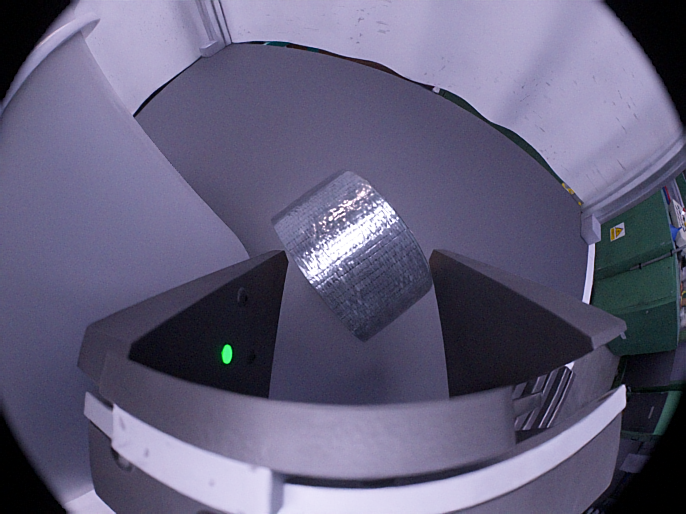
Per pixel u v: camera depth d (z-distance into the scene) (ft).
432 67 0.995
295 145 0.991
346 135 1.005
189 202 0.427
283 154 0.979
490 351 0.184
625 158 0.451
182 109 1.102
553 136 0.854
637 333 1.649
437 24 0.697
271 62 1.191
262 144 0.997
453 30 0.702
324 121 1.028
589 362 2.982
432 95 1.101
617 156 0.504
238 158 0.980
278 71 1.155
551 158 0.969
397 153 0.982
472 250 0.876
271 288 0.323
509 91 0.810
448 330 0.297
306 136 1.004
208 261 0.446
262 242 0.882
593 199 0.815
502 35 0.552
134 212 0.222
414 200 0.925
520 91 0.768
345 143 0.993
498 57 0.688
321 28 1.044
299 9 0.922
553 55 0.434
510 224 0.907
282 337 0.800
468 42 0.733
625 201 0.539
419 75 1.081
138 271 0.222
